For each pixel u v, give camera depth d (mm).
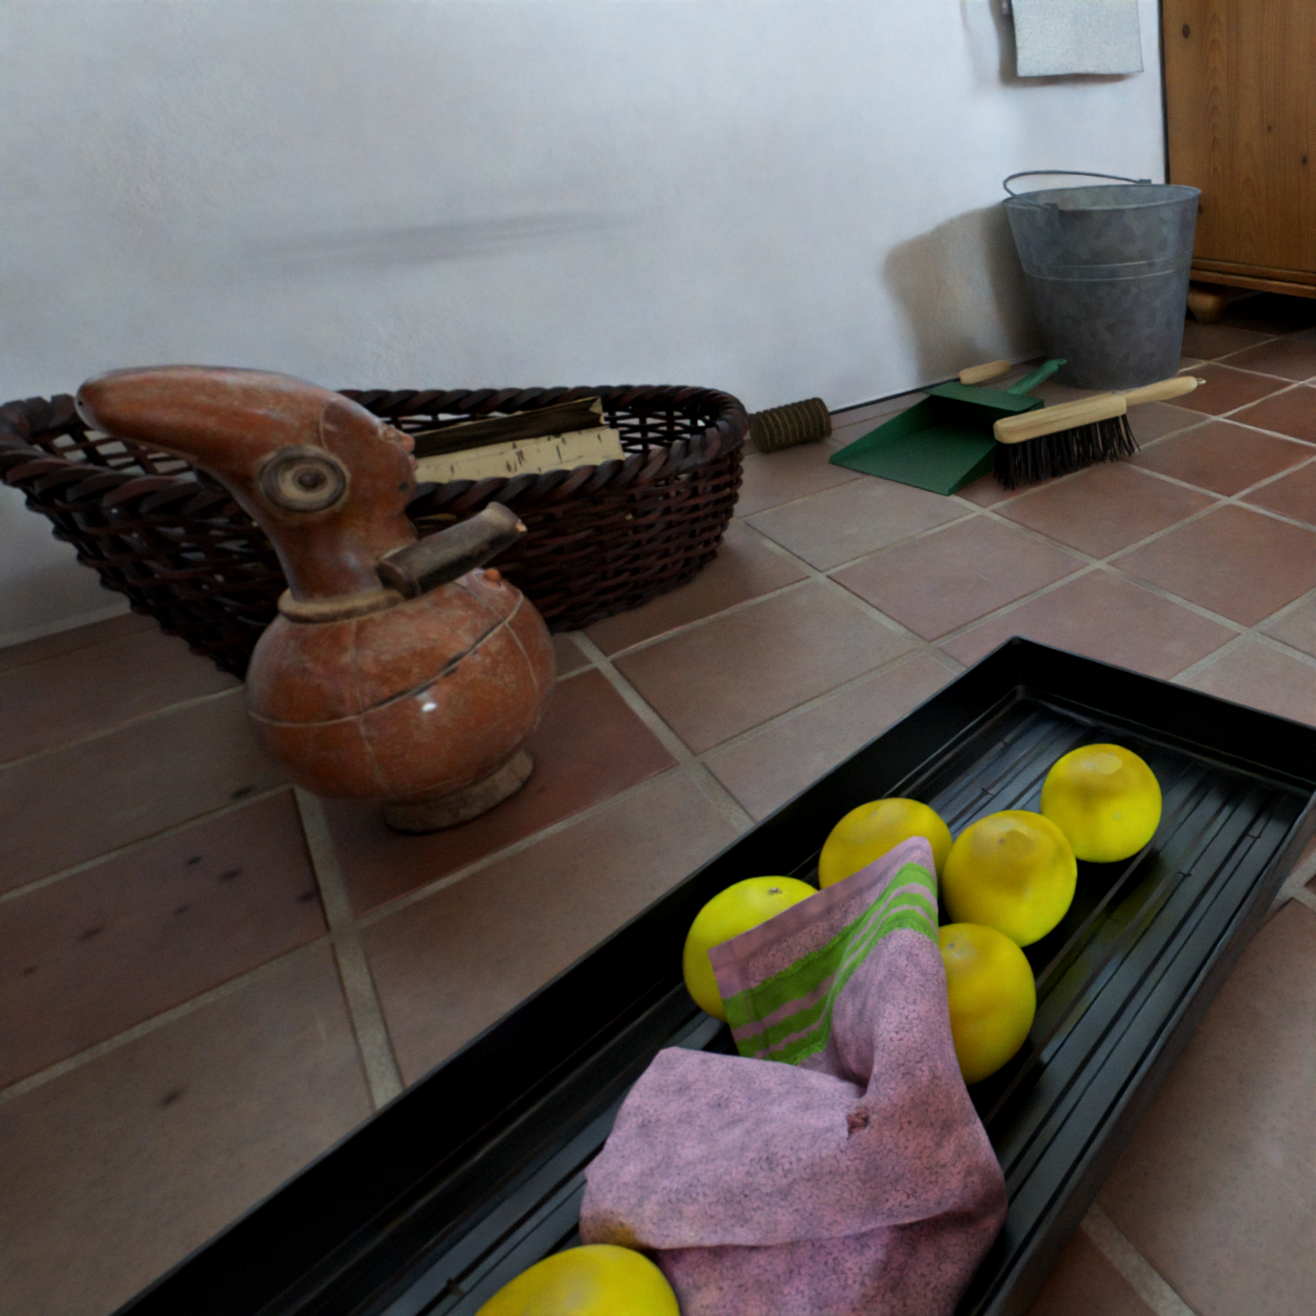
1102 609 841
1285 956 503
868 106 1289
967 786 630
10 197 788
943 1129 359
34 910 566
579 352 1119
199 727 729
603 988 468
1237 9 1482
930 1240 361
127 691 779
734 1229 343
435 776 574
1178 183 1690
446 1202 403
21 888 584
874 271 1361
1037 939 495
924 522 1023
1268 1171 405
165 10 821
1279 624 806
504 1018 432
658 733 704
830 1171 341
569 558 796
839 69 1248
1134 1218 390
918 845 473
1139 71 1525
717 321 1223
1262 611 827
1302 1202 393
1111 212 1281
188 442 483
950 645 797
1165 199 1513
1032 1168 408
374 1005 499
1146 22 1594
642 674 774
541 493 755
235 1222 356
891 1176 345
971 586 888
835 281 1323
